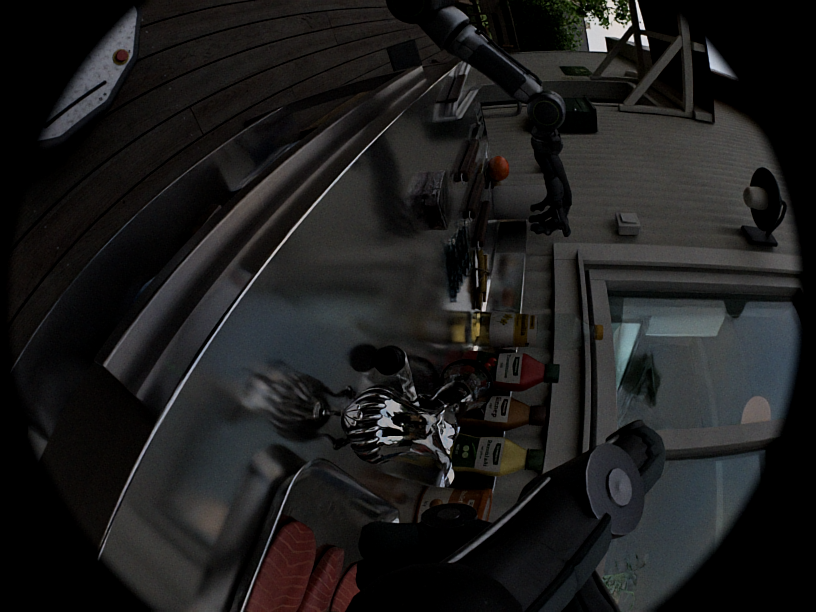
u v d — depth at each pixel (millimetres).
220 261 250
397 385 412
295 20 1319
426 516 92
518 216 1069
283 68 1322
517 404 599
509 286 930
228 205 268
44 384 413
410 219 440
